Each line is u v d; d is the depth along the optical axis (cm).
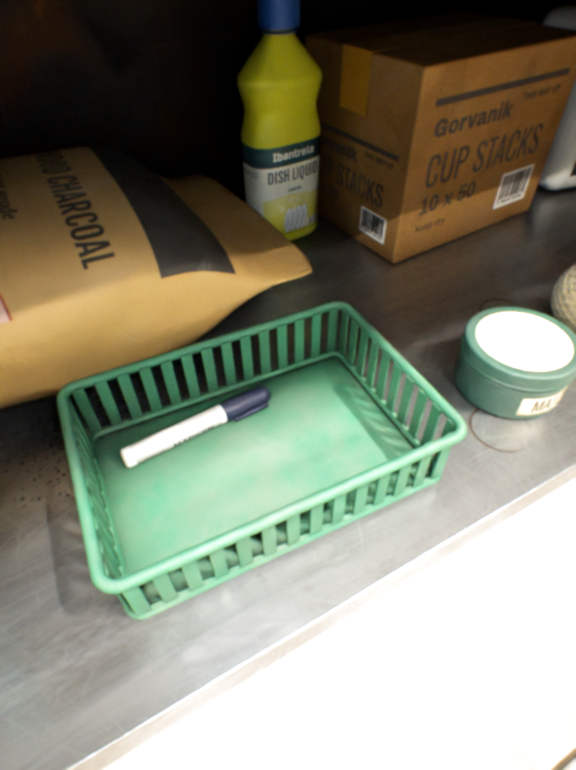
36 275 34.3
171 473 38.0
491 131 54.6
